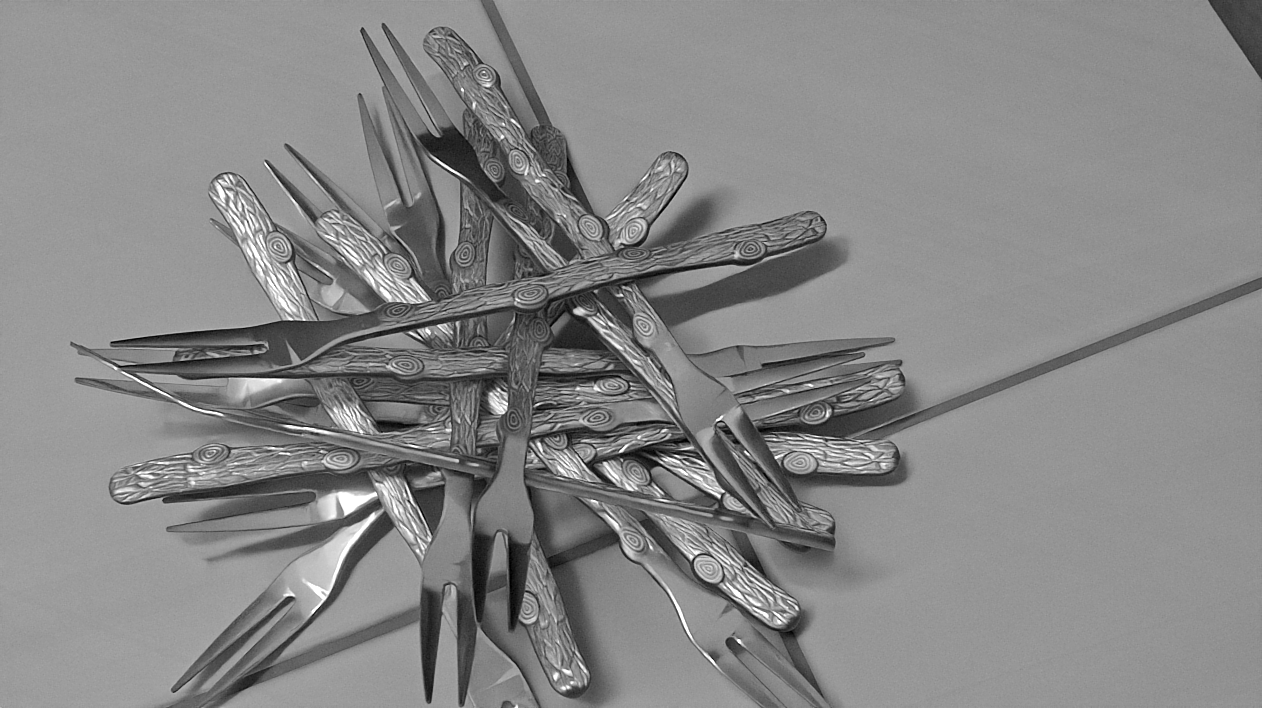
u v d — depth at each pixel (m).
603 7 0.510
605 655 0.431
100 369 0.465
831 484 0.448
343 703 0.427
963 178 0.485
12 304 0.474
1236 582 0.436
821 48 0.503
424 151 0.463
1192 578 0.437
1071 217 0.479
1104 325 0.466
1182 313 0.469
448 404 0.441
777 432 0.445
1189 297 0.469
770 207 0.482
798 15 0.508
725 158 0.488
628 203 0.458
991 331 0.465
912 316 0.467
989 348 0.463
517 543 0.394
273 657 0.433
